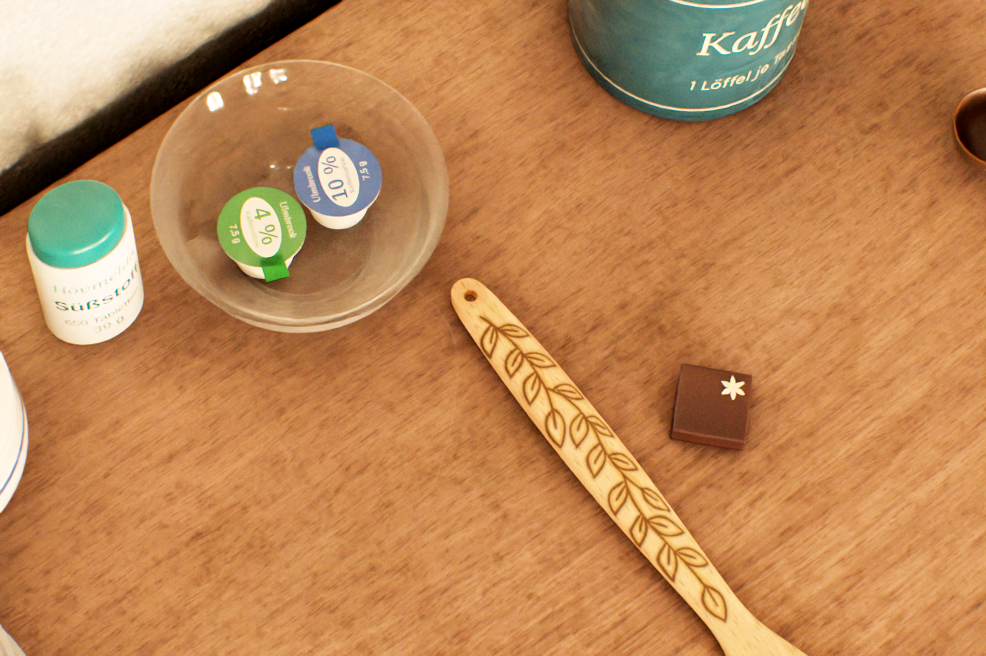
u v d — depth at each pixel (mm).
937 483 1025
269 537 1002
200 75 1124
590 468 1007
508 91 1095
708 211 1075
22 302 1042
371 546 1003
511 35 1108
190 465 1014
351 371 1035
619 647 989
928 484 1025
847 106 1100
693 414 1023
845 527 1015
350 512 1009
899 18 1121
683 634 993
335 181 1039
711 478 1022
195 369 1032
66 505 1004
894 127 1097
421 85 1095
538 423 1018
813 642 994
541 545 1006
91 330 1022
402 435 1024
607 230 1068
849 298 1060
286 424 1024
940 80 1108
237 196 1034
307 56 1098
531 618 993
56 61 1033
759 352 1047
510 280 1056
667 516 1001
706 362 1044
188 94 1130
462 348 1042
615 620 994
